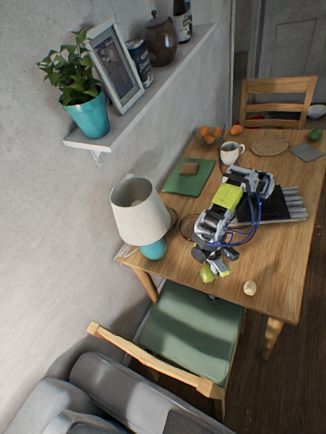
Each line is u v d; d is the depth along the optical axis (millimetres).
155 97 869
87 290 1055
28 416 822
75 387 969
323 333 1465
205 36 1111
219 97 1965
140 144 1159
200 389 657
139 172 1200
